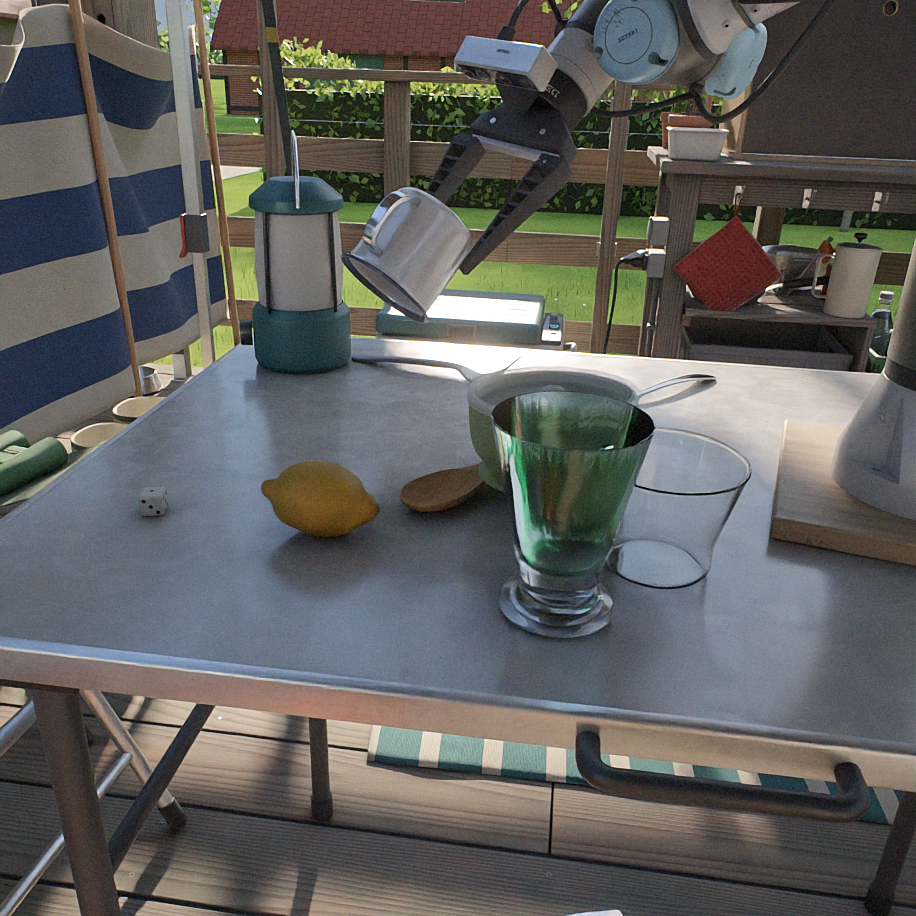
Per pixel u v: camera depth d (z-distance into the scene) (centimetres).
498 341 227.0
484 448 57.3
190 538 54.0
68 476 61.7
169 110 229.1
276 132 251.4
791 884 113.0
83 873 56.2
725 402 80.8
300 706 42.1
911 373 55.6
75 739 52.2
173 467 63.7
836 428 70.9
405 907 108.1
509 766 130.3
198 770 128.2
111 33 185.6
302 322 81.9
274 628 45.5
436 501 59.0
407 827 119.6
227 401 76.9
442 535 55.4
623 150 240.0
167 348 232.8
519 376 64.0
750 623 47.3
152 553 52.2
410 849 116.3
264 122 250.7
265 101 248.2
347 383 82.4
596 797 125.8
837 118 202.6
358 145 265.4
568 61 71.4
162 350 230.9
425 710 41.1
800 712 40.6
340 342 85.1
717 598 49.5
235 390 79.6
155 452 66.1
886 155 204.4
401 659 43.4
